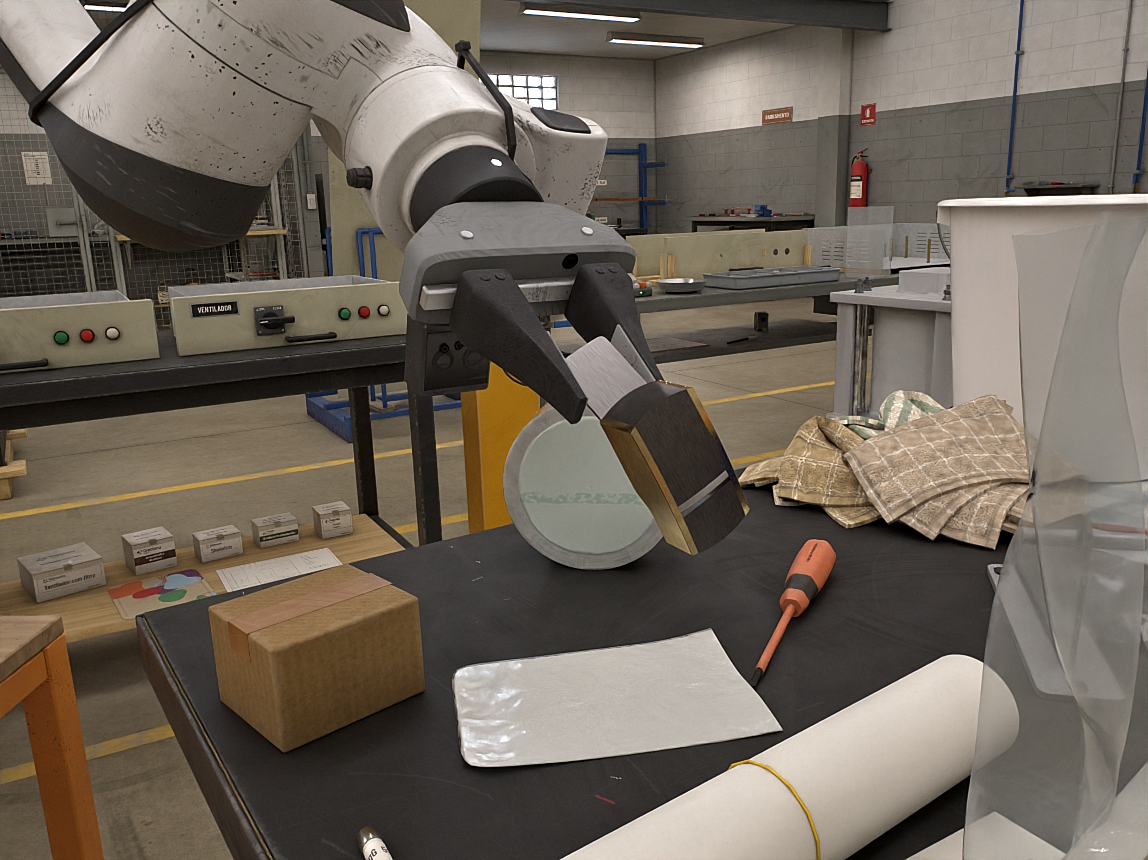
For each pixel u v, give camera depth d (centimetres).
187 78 43.5
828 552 69.1
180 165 45.4
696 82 1164.5
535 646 60.6
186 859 168.8
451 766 48.0
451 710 53.3
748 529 80.6
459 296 40.1
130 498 381.1
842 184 974.0
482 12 890.3
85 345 206.8
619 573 72.0
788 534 79.1
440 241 40.2
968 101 840.0
